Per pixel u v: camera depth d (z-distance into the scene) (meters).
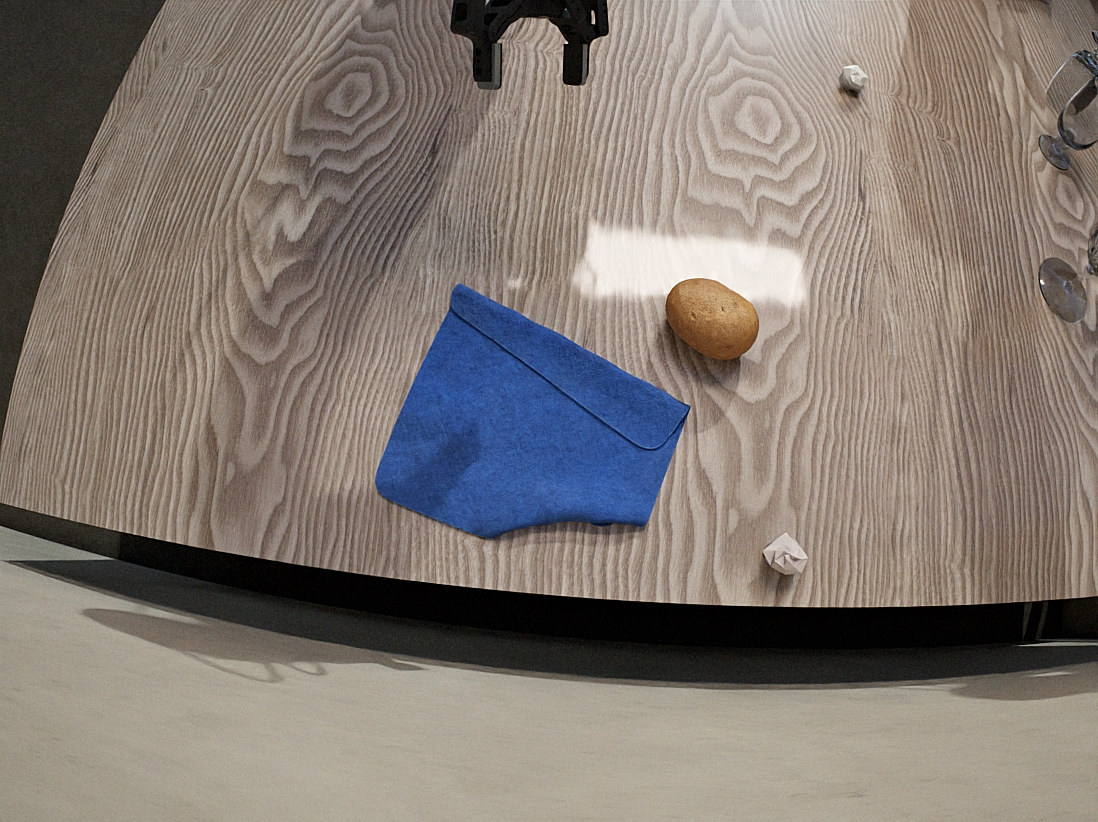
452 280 0.704
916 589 0.622
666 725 0.450
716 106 0.761
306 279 0.707
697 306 0.640
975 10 0.835
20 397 0.679
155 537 0.639
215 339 0.692
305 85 0.777
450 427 0.664
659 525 0.642
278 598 1.265
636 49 0.784
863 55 0.791
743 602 0.623
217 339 0.692
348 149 0.748
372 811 0.215
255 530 0.642
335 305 0.699
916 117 0.765
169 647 0.459
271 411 0.672
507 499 0.640
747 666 0.911
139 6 1.806
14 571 0.619
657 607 1.331
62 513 0.644
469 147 0.746
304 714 0.351
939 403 0.669
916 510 0.642
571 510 0.629
